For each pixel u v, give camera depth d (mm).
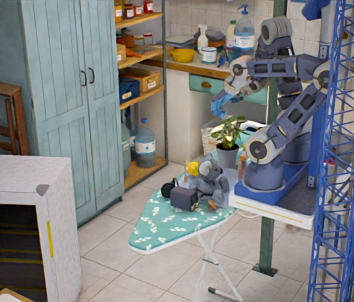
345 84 1705
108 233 3959
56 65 3438
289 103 2195
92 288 3405
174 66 4614
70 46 3506
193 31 5134
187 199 2425
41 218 2703
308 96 1860
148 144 4706
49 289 2872
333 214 1887
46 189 2711
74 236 3197
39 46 3289
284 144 1963
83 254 3728
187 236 2306
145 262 3645
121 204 4329
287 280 3471
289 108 1901
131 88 4317
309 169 2118
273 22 2167
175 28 5226
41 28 3273
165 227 2336
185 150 4905
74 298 3241
